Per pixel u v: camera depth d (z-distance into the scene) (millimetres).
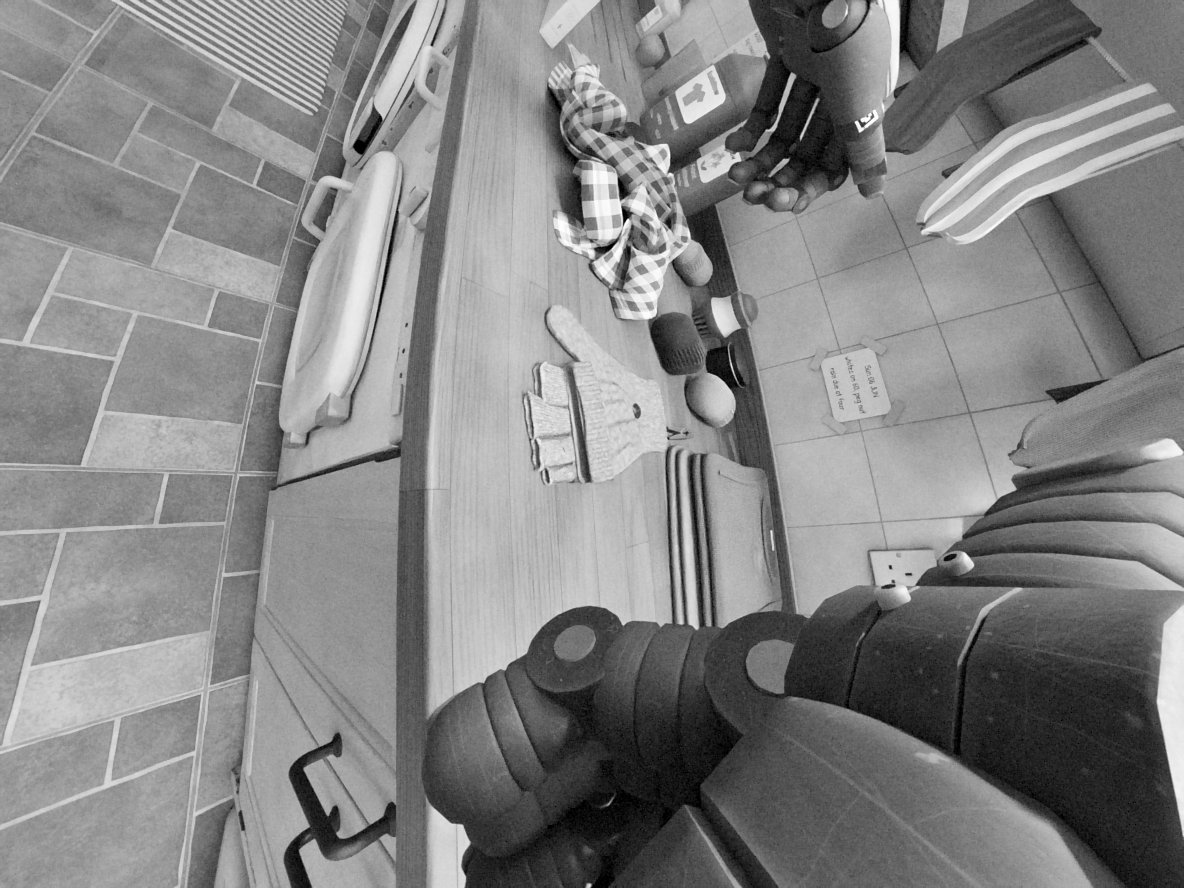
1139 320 345
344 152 737
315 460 513
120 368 583
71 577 486
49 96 556
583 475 264
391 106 614
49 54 561
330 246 579
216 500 659
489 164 272
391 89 597
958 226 312
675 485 383
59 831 414
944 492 459
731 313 553
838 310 594
